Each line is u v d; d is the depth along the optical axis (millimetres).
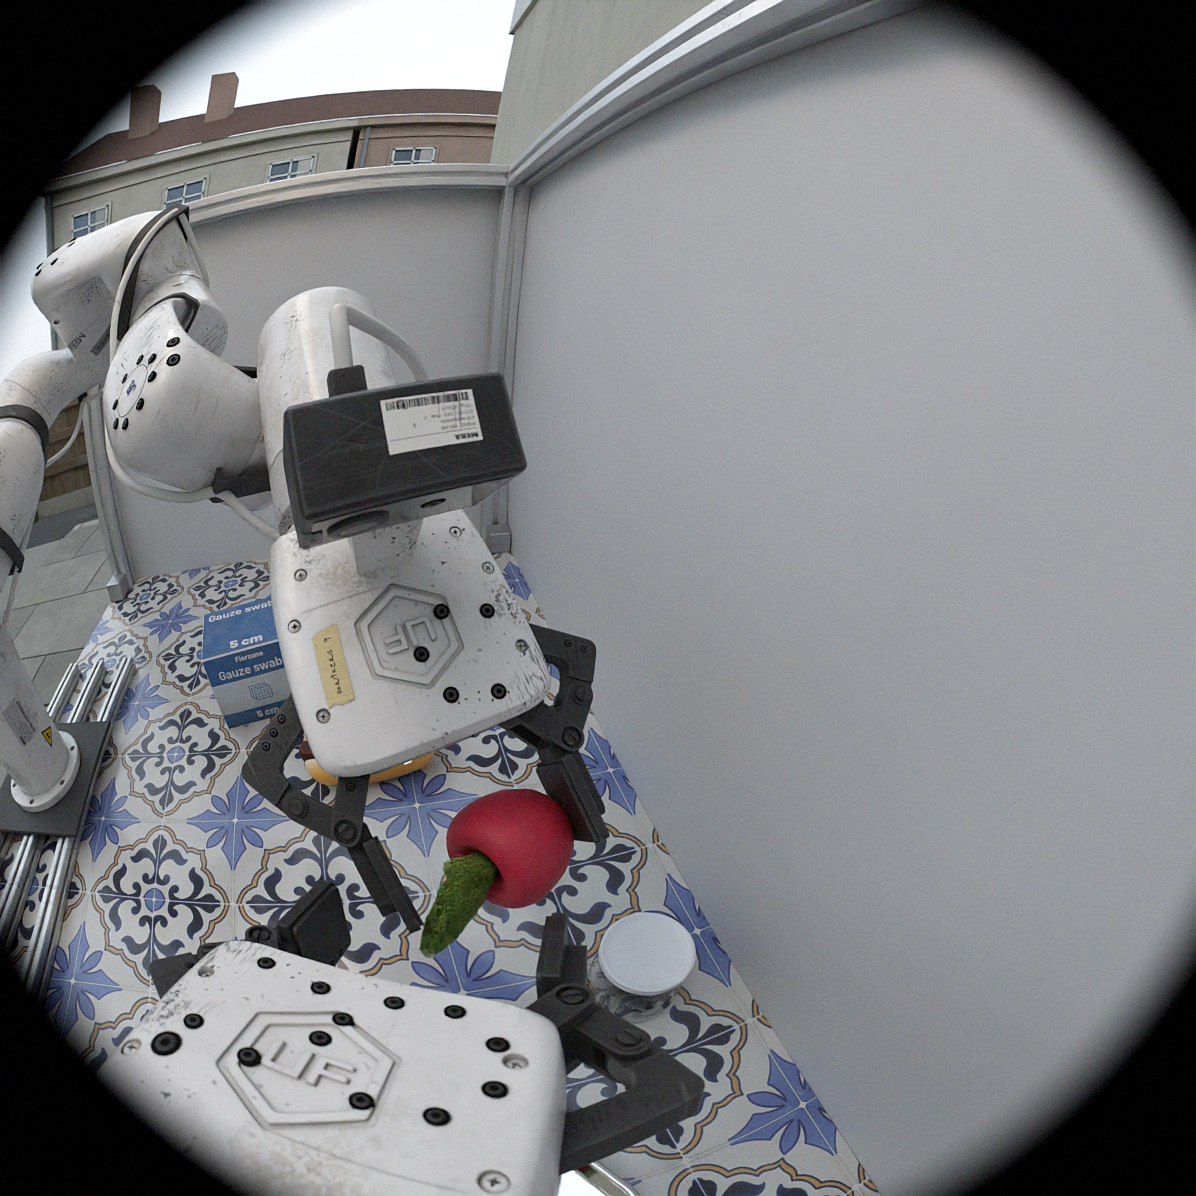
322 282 629
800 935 276
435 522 214
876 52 113
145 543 696
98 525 2551
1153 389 79
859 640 232
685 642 391
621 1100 81
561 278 551
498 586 218
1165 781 83
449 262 693
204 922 291
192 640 607
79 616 1686
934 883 183
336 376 139
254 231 525
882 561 214
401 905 165
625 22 524
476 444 143
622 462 458
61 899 221
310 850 395
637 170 348
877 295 183
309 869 377
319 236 582
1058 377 115
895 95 120
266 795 164
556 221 547
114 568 649
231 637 480
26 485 219
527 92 1017
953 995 155
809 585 262
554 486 650
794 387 249
